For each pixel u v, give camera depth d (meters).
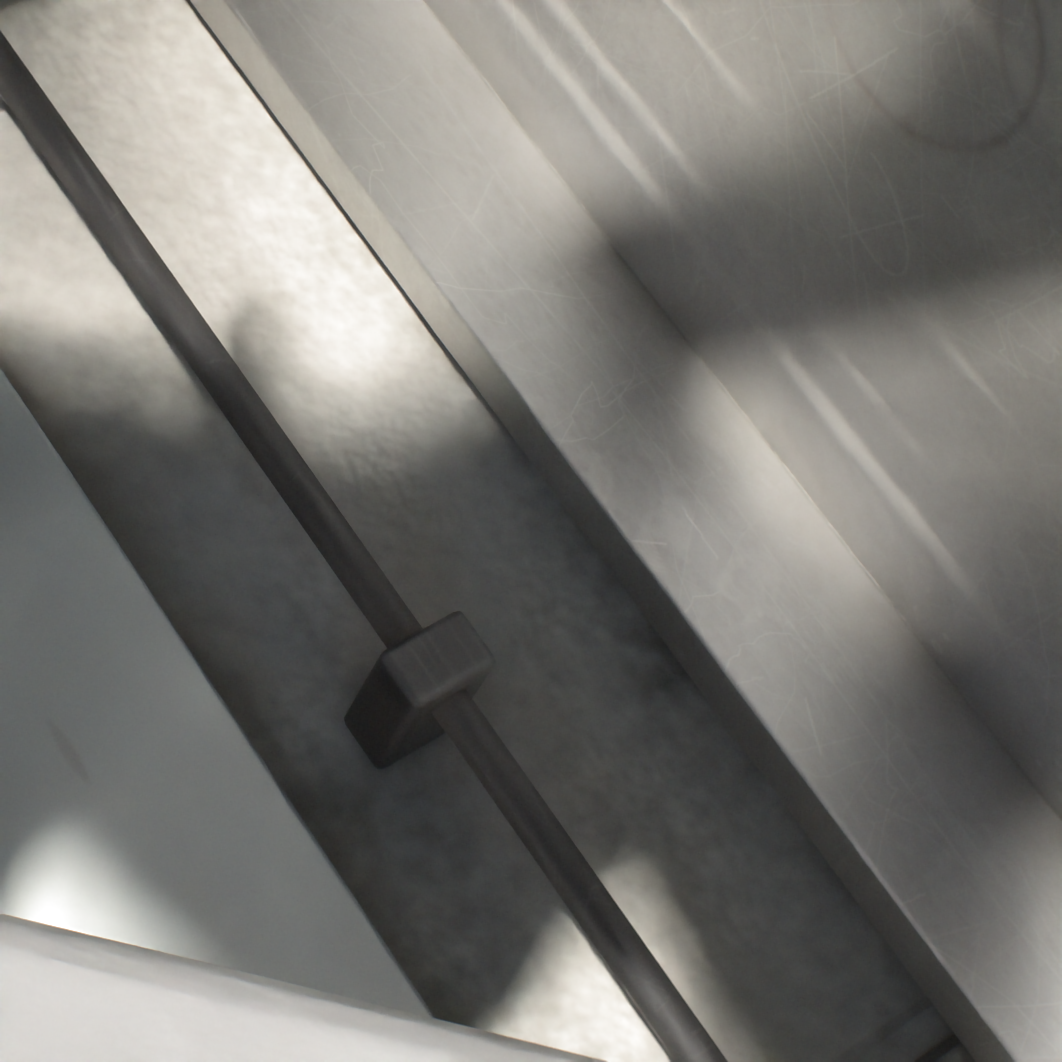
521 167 0.721
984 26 0.568
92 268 0.708
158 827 0.613
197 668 0.634
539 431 0.686
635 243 0.706
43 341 0.694
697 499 0.682
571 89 0.702
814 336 0.660
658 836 0.662
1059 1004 0.635
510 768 0.618
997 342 0.606
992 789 0.659
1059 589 0.624
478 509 0.696
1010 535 0.630
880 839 0.646
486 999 0.633
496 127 0.726
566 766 0.666
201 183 0.728
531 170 0.722
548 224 0.714
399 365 0.712
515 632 0.681
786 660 0.665
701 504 0.682
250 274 0.717
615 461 0.683
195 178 0.728
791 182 0.642
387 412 0.704
